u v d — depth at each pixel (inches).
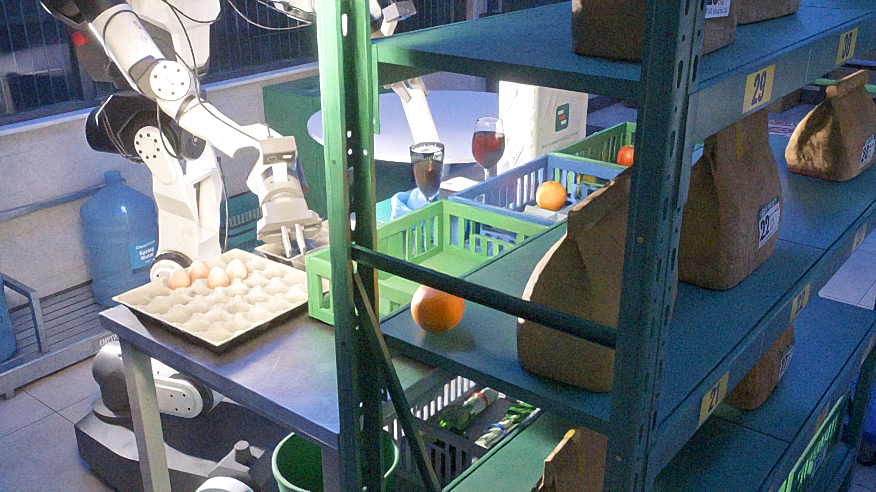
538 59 37.68
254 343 59.56
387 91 157.03
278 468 70.46
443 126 122.72
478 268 55.54
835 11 52.01
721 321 48.70
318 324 62.14
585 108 95.59
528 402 42.32
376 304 46.62
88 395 111.34
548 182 81.75
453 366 44.86
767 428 66.16
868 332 80.42
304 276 67.20
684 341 46.56
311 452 75.00
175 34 74.93
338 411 51.81
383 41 42.15
